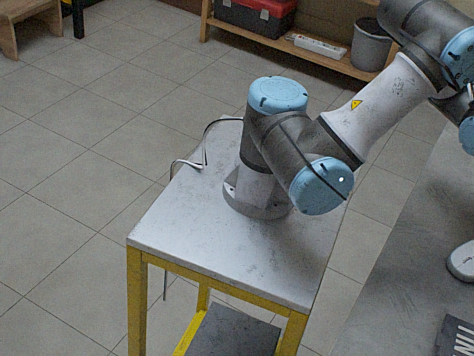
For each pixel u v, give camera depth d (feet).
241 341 4.302
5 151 6.961
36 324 5.130
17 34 9.310
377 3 7.960
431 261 2.920
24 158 6.902
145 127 7.716
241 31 9.401
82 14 9.226
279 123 2.513
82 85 8.345
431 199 3.320
